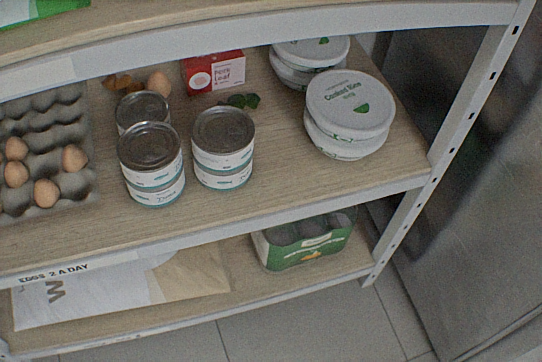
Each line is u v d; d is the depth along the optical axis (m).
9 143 0.597
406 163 0.715
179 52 0.367
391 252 0.971
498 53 0.511
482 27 0.637
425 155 0.728
